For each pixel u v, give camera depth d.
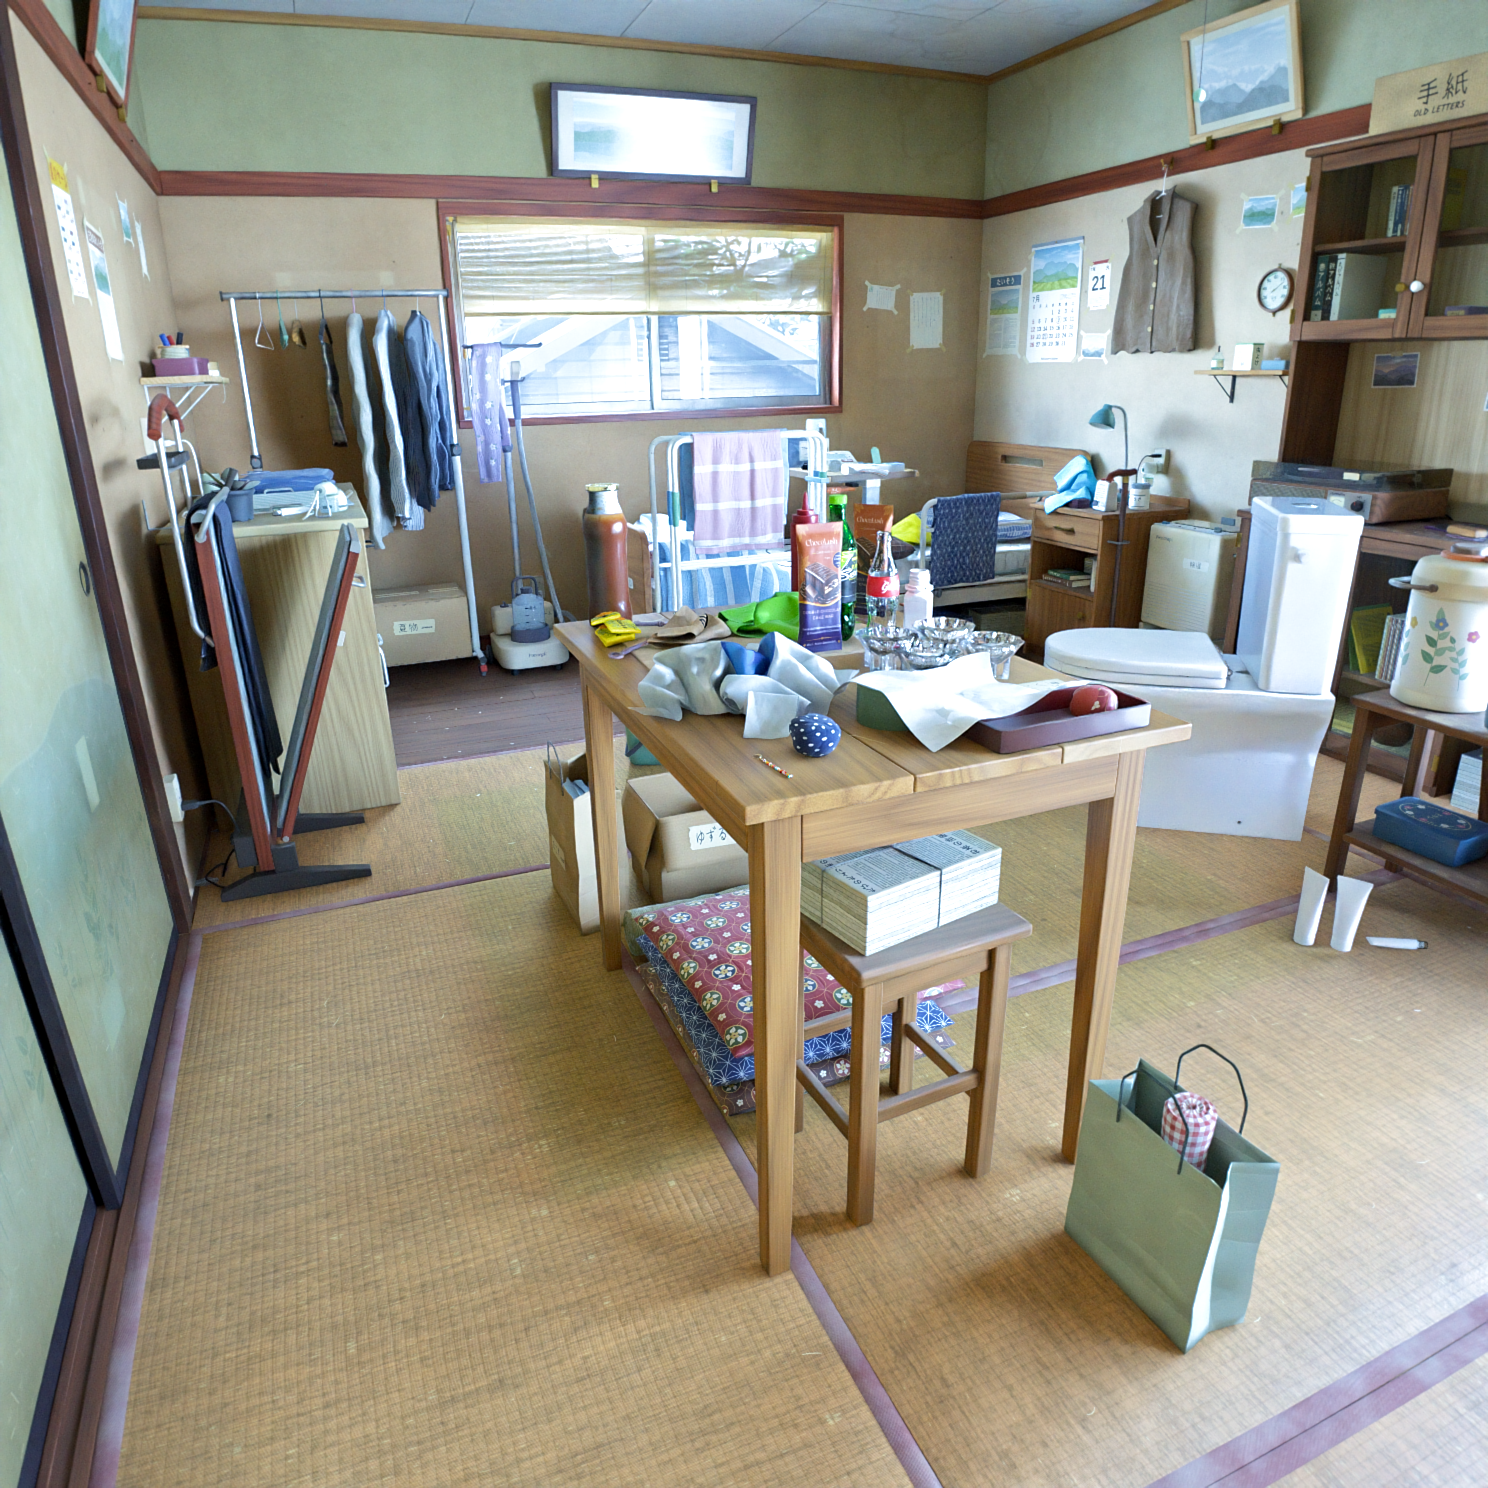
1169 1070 1.670
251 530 2.457
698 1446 1.086
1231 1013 1.812
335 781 2.735
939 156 4.495
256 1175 1.485
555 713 3.563
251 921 2.210
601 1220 1.399
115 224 2.557
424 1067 1.725
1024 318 4.519
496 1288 1.293
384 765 2.773
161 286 3.303
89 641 1.789
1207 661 2.377
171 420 2.236
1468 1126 1.508
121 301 2.513
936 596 4.086
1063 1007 1.848
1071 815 2.648
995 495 4.003
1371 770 2.868
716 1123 1.580
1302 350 2.990
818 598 1.516
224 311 3.653
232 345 3.698
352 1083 1.686
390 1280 1.305
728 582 3.764
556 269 4.061
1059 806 1.226
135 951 1.771
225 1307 1.263
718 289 4.345
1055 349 4.358
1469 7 2.574
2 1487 0.962
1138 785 1.269
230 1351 1.202
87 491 1.838
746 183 4.185
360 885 2.365
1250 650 2.445
